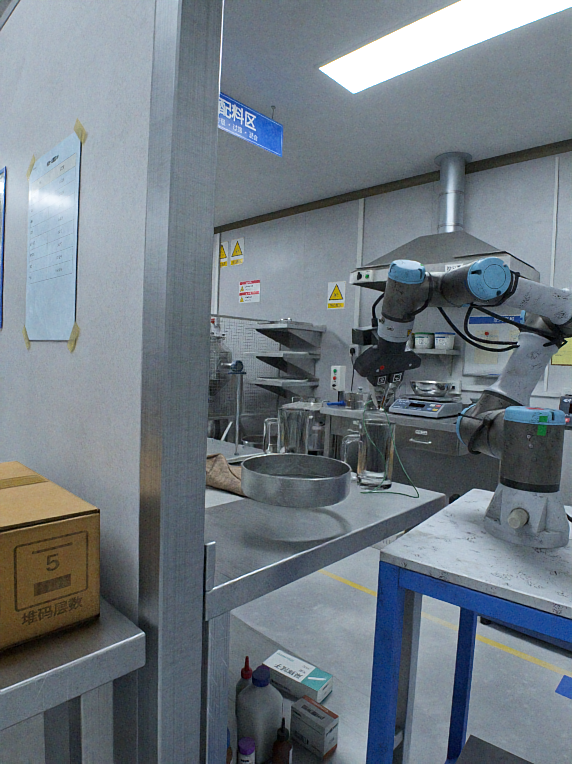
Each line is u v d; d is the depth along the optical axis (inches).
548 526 28.07
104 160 23.41
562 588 22.41
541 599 21.47
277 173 129.64
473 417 33.99
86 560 20.40
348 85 84.97
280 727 38.27
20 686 16.40
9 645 18.38
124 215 21.95
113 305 22.74
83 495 25.42
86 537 20.35
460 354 120.93
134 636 19.80
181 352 20.05
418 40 71.48
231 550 27.39
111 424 23.00
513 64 76.33
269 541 28.99
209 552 22.35
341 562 101.26
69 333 26.26
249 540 29.01
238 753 35.20
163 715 20.49
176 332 19.81
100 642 19.21
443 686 62.30
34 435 30.70
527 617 21.90
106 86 23.31
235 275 182.02
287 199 151.12
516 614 22.21
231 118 86.73
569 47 70.89
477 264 28.05
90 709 19.46
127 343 21.80
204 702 24.31
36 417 30.39
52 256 28.02
